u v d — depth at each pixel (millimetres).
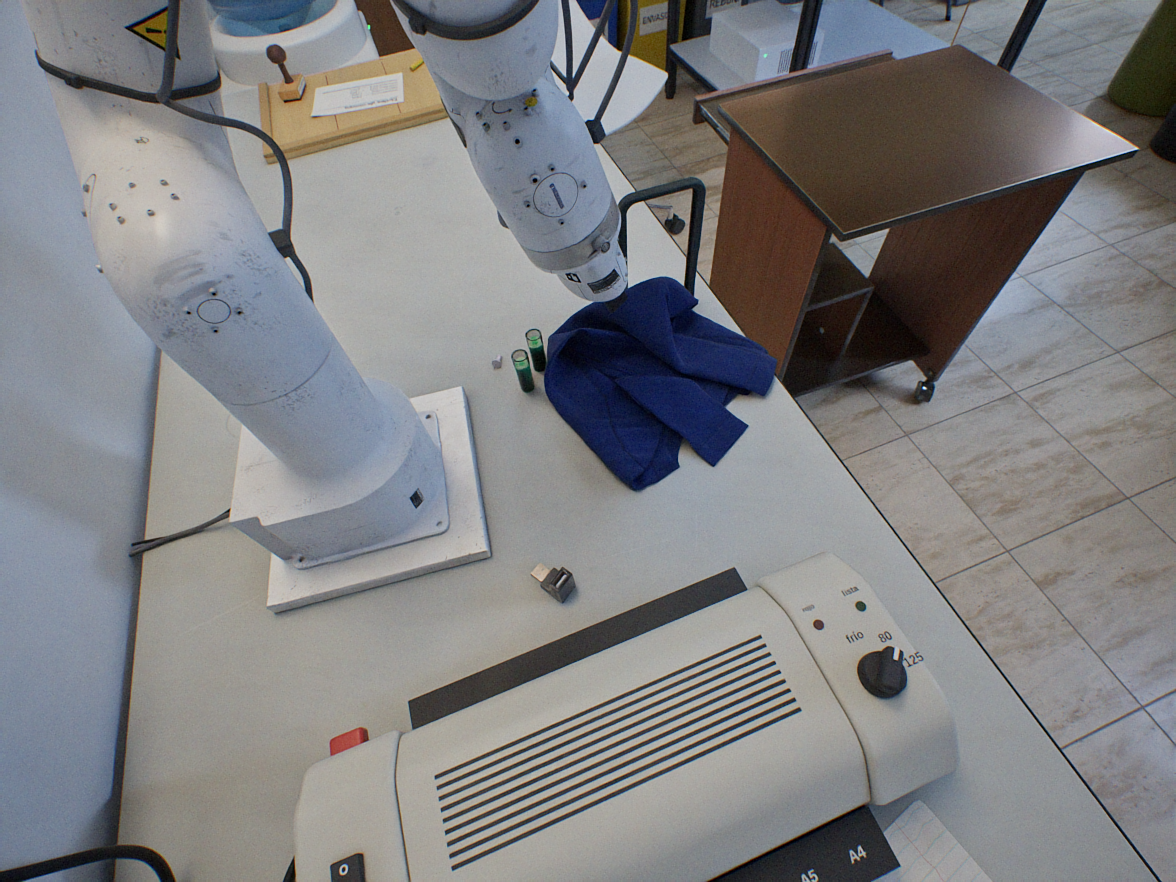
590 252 398
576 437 526
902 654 300
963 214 1282
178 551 491
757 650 328
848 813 332
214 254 266
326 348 348
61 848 348
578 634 398
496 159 330
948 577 1307
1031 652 1206
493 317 624
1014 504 1394
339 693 415
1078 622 1232
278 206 779
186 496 523
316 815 298
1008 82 1093
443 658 424
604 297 444
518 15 256
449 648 427
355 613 448
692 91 2651
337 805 300
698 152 2363
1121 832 338
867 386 1627
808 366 1508
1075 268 1826
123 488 513
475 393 565
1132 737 1108
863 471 1476
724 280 1368
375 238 721
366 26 1229
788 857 319
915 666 316
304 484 411
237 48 1047
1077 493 1398
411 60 984
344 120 882
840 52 2278
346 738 355
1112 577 1280
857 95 1109
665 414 511
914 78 1128
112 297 598
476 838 288
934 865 335
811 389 1466
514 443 528
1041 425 1513
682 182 484
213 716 413
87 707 399
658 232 685
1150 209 1956
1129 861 330
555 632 428
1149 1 2807
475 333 613
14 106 550
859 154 998
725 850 294
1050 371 1608
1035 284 1800
